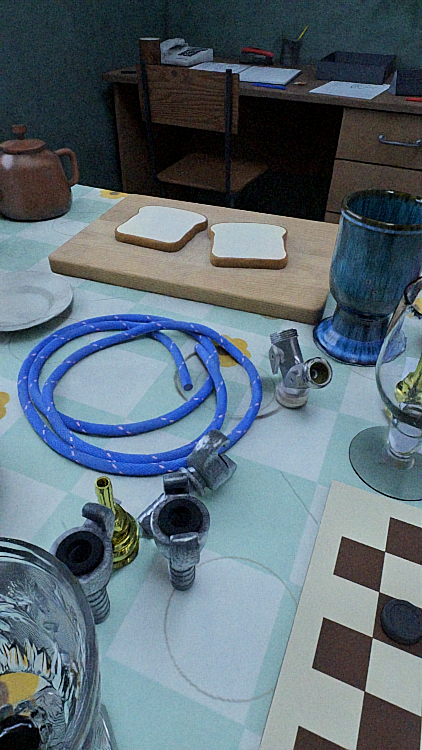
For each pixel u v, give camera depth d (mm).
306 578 310
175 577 298
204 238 666
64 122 1759
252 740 250
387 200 462
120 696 264
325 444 408
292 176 2395
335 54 1994
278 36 2065
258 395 438
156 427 413
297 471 386
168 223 671
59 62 1658
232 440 399
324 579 309
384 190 459
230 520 350
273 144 2288
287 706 256
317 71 1775
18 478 375
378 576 312
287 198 2471
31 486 369
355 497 358
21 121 1572
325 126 2154
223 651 283
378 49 1957
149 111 1620
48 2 1545
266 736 245
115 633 289
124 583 313
